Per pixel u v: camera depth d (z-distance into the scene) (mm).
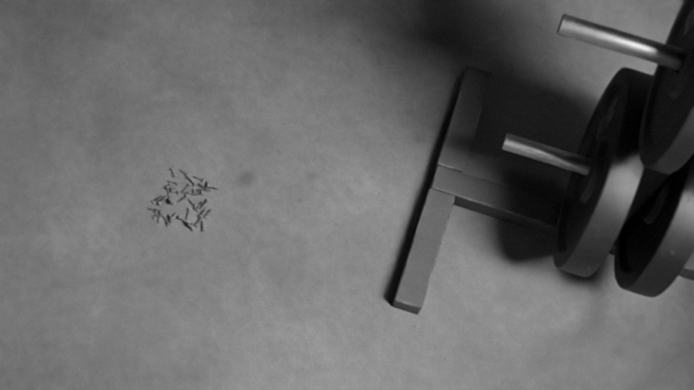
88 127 1508
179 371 1359
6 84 1531
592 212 1160
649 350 1416
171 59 1569
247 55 1581
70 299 1392
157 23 1596
